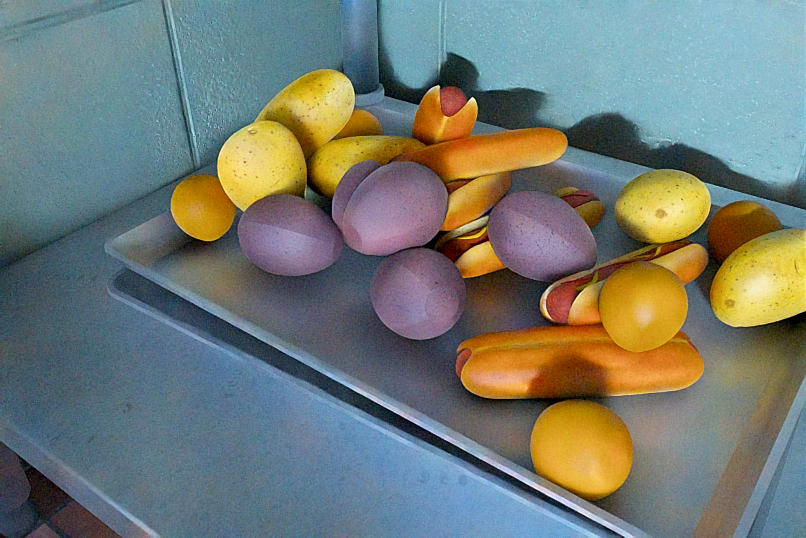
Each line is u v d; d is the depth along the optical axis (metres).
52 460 0.454
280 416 0.478
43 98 0.634
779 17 0.656
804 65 0.662
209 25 0.751
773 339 0.494
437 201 0.482
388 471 0.441
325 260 0.529
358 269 0.565
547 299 0.468
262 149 0.528
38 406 0.488
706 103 0.729
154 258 0.578
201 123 0.784
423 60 0.903
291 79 0.873
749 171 0.736
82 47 0.647
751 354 0.482
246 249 0.533
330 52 0.914
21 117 0.624
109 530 0.691
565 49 0.789
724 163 0.747
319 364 0.444
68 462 0.449
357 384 0.429
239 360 0.490
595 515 0.355
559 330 0.452
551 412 0.383
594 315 0.456
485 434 0.429
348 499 0.425
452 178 0.578
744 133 0.721
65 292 0.589
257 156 0.528
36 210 0.663
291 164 0.544
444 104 0.562
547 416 0.383
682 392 0.455
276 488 0.432
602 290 0.431
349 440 0.461
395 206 0.469
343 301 0.533
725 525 0.363
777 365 0.473
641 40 0.737
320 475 0.439
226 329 0.548
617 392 0.440
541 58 0.810
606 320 0.425
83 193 0.696
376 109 0.757
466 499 0.424
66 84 0.647
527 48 0.814
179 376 0.509
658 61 0.737
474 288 0.544
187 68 0.746
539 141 0.582
